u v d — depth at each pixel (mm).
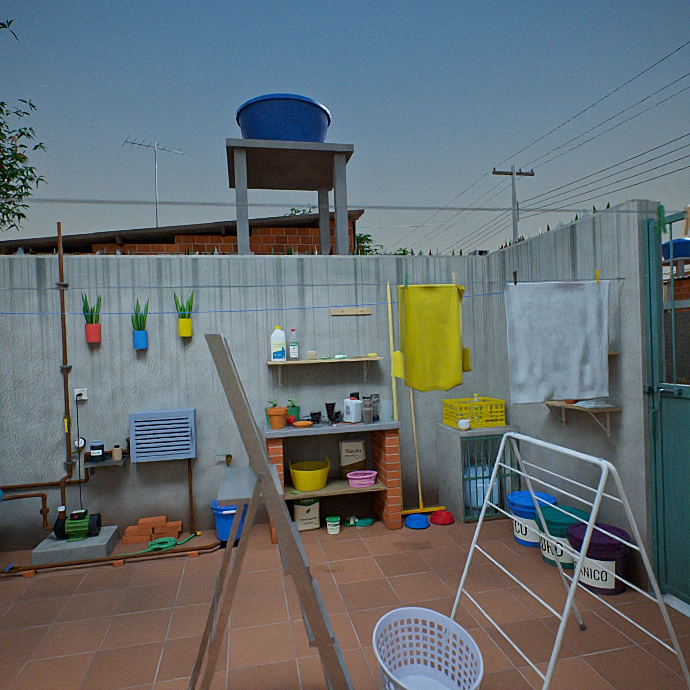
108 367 3557
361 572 2924
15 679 2071
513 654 2114
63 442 3497
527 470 3640
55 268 3483
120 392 3575
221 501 1446
